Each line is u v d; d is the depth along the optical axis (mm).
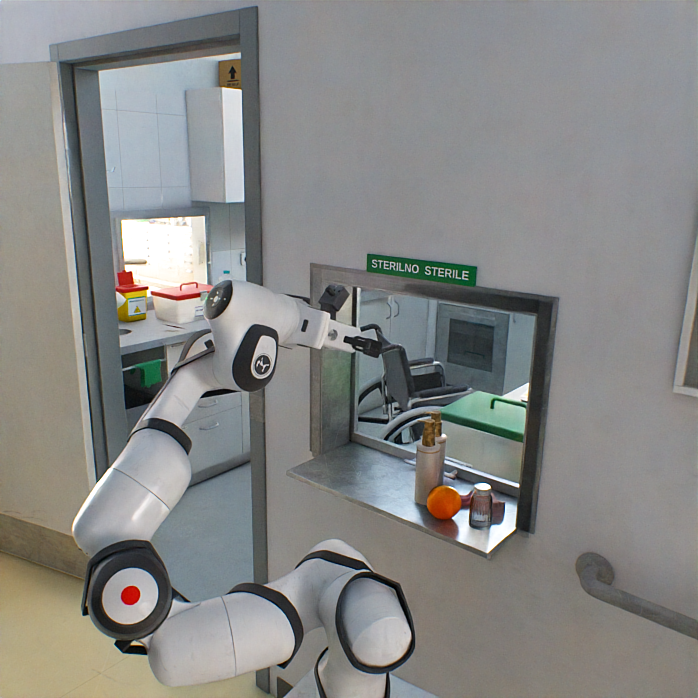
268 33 1695
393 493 1664
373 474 1765
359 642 908
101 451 2731
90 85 2394
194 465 3637
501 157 1366
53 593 2777
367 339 1246
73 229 2470
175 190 3917
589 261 1294
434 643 1752
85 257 2519
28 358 2664
